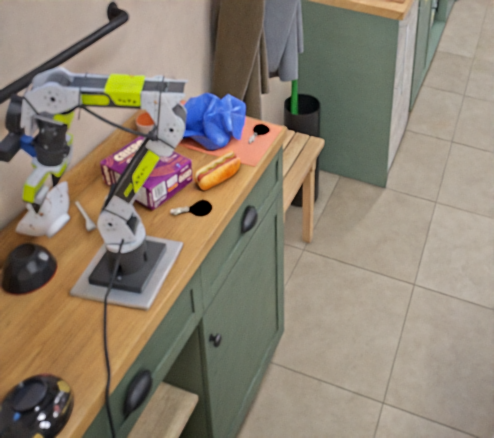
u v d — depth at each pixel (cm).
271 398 228.9
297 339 251.6
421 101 421.7
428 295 277.5
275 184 204.8
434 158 366.8
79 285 139.7
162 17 195.2
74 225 156.9
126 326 133.1
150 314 136.2
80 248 150.6
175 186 168.0
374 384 237.6
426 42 414.5
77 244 151.6
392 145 342.4
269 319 223.0
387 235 307.7
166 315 143.6
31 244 141.6
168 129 128.7
